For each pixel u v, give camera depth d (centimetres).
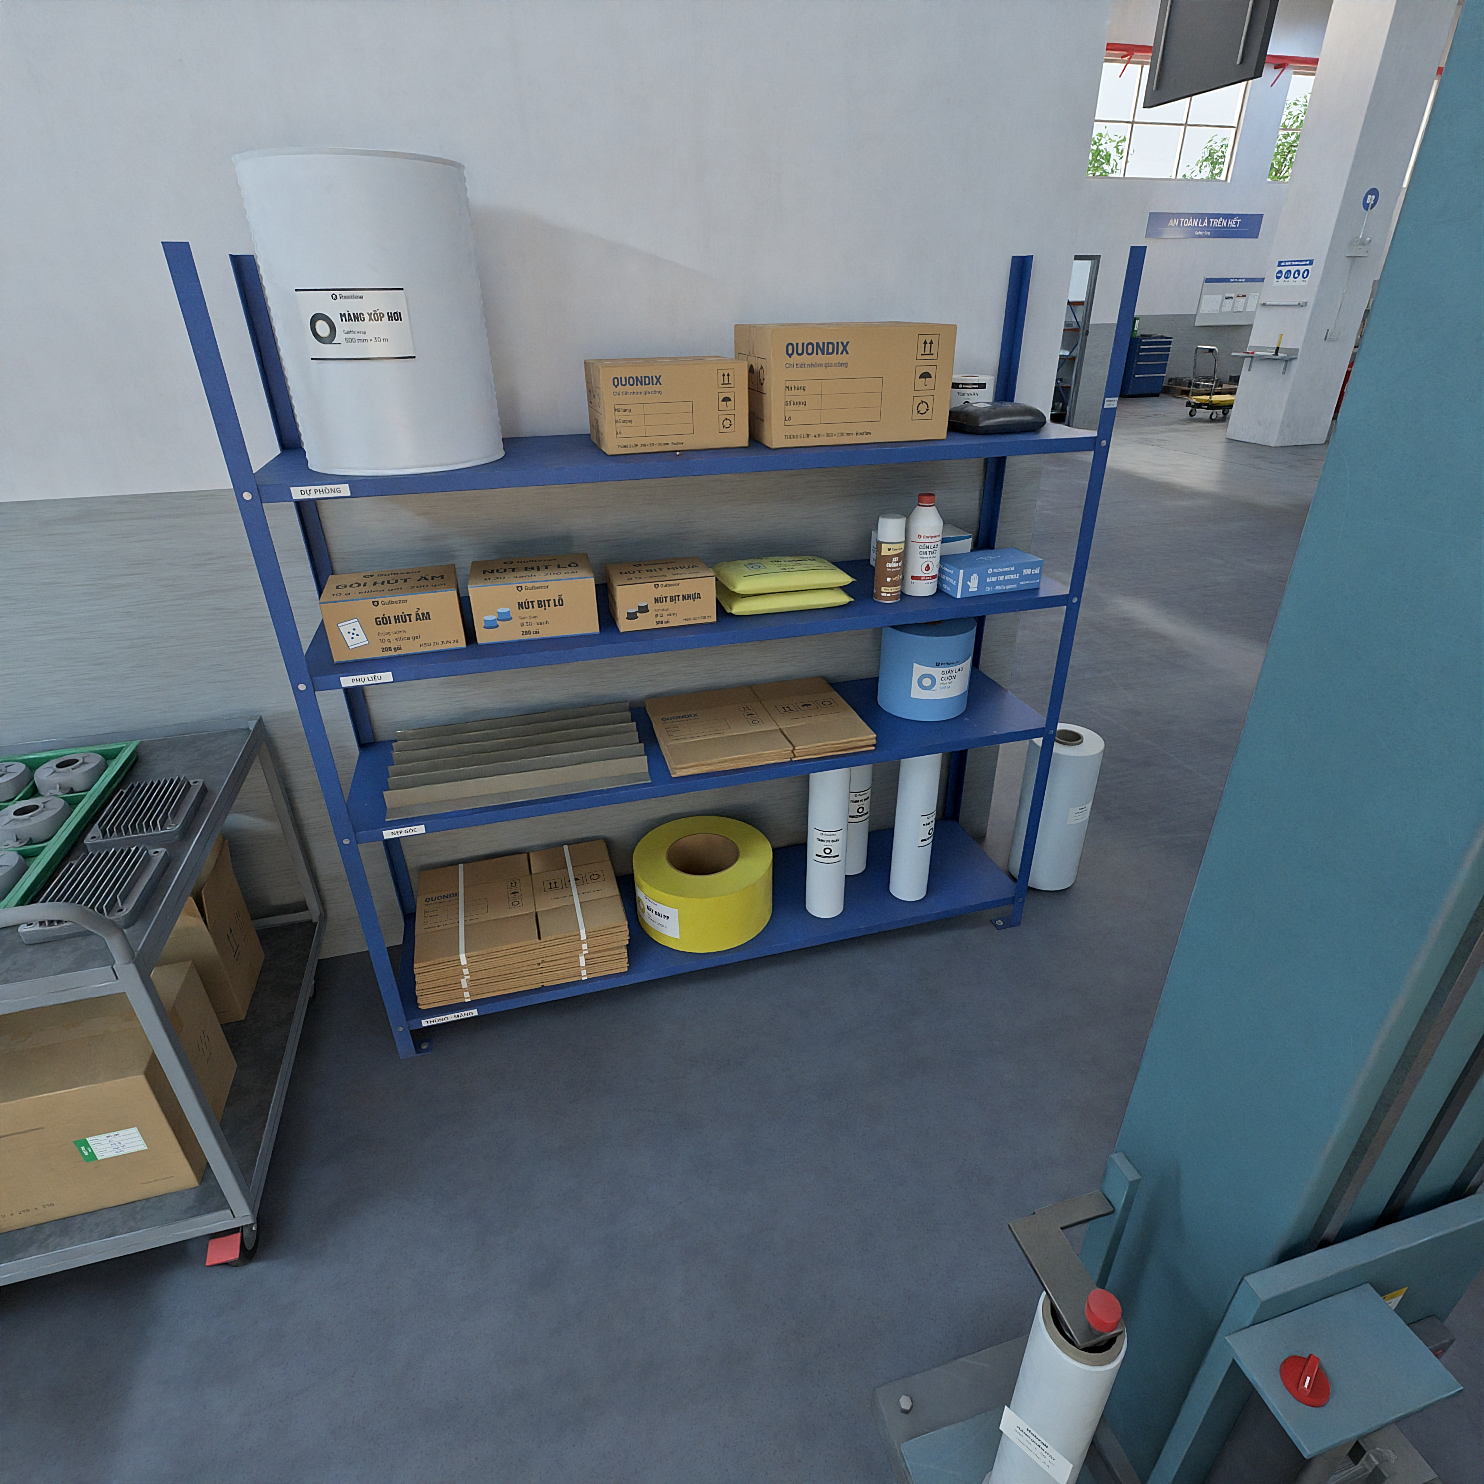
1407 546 71.0
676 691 238.9
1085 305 1116.8
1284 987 89.6
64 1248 151.6
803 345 168.7
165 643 196.3
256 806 220.1
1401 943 76.4
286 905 235.5
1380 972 78.7
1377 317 70.7
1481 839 68.8
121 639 193.4
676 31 171.0
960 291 210.3
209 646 199.3
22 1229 154.8
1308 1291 91.4
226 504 186.9
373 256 138.9
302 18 154.9
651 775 202.7
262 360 175.6
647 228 185.3
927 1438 131.8
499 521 204.6
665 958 228.0
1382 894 77.5
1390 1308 92.5
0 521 176.8
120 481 179.5
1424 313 67.2
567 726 219.5
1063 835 258.9
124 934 126.6
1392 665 73.6
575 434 198.6
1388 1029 79.1
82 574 185.3
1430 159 65.2
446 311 149.0
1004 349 218.7
